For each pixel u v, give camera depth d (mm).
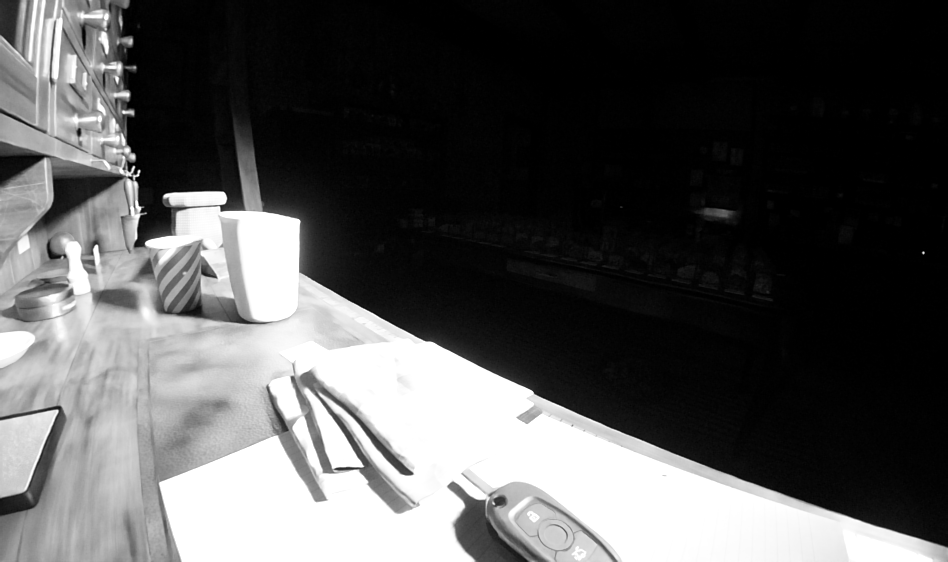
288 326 384
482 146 4225
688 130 4226
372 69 2947
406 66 3245
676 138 4361
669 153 4050
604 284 1453
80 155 257
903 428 1160
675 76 4155
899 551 95
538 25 3317
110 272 519
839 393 1580
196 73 1900
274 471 175
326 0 2475
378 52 2978
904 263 1605
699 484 176
